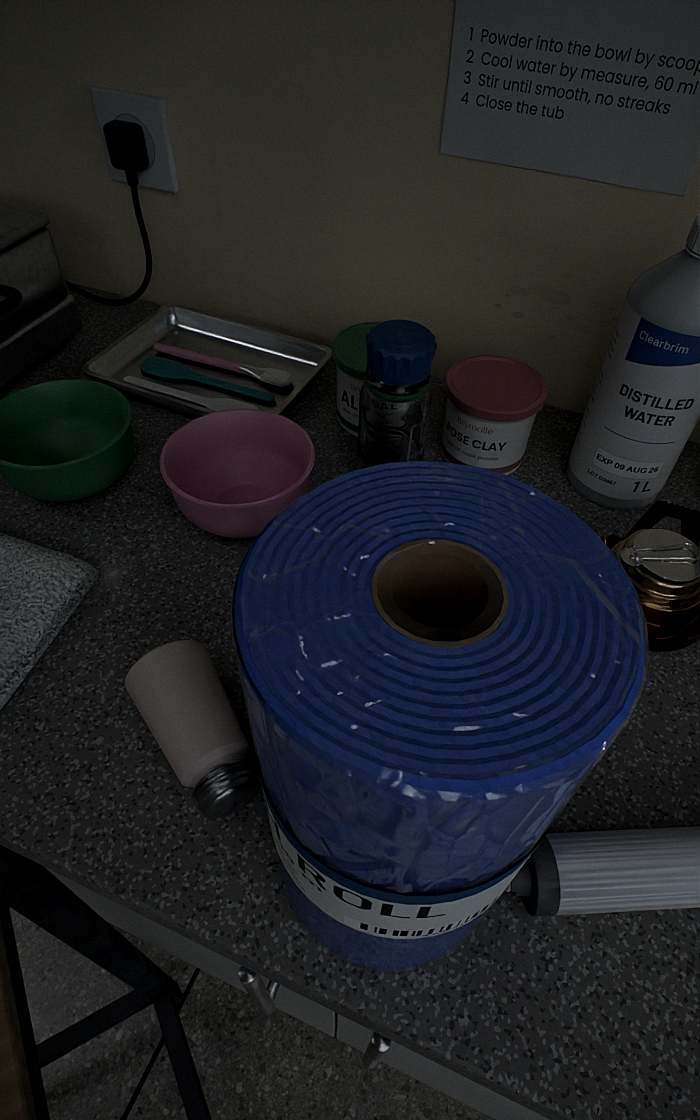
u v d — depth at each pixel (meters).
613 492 0.574
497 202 0.586
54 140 0.711
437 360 0.722
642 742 0.442
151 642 0.480
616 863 0.350
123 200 0.731
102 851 0.385
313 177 0.633
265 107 0.604
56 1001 1.071
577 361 0.662
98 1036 1.043
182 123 0.644
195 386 0.687
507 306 0.649
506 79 0.518
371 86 0.559
